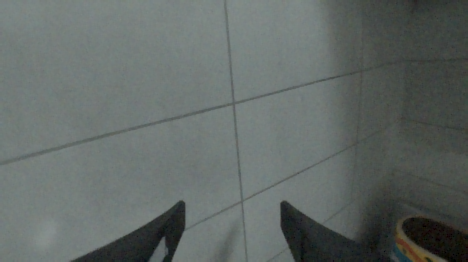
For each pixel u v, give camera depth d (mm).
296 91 253
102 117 160
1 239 143
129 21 156
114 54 155
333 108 294
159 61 171
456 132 353
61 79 142
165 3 165
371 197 416
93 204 168
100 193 170
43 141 144
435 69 353
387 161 420
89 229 170
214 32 189
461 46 331
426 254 276
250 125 229
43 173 147
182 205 157
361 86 318
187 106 190
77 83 148
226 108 211
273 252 294
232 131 220
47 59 136
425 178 400
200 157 207
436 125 369
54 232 157
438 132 369
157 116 179
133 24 157
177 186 202
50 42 134
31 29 128
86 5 140
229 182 231
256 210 260
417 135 396
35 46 131
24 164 140
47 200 151
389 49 342
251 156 239
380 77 342
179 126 190
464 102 340
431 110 370
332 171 324
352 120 323
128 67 162
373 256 79
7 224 142
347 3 268
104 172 168
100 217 173
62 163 152
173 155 193
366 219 428
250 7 201
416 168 409
